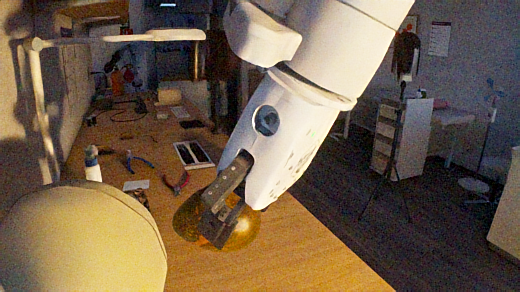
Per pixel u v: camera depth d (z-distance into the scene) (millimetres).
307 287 533
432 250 2004
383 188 2905
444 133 3486
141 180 914
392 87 4169
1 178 456
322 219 2395
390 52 4097
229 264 587
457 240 2098
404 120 2693
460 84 3188
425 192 2829
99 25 1994
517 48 2506
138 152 1133
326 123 235
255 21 165
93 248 256
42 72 815
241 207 249
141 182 901
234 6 197
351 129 4787
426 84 3631
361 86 206
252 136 216
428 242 2092
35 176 679
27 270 237
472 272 1764
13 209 264
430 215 2438
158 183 901
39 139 746
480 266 1811
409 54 1938
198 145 1216
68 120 1157
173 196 832
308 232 693
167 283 530
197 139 1289
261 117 222
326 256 614
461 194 2785
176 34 783
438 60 3408
